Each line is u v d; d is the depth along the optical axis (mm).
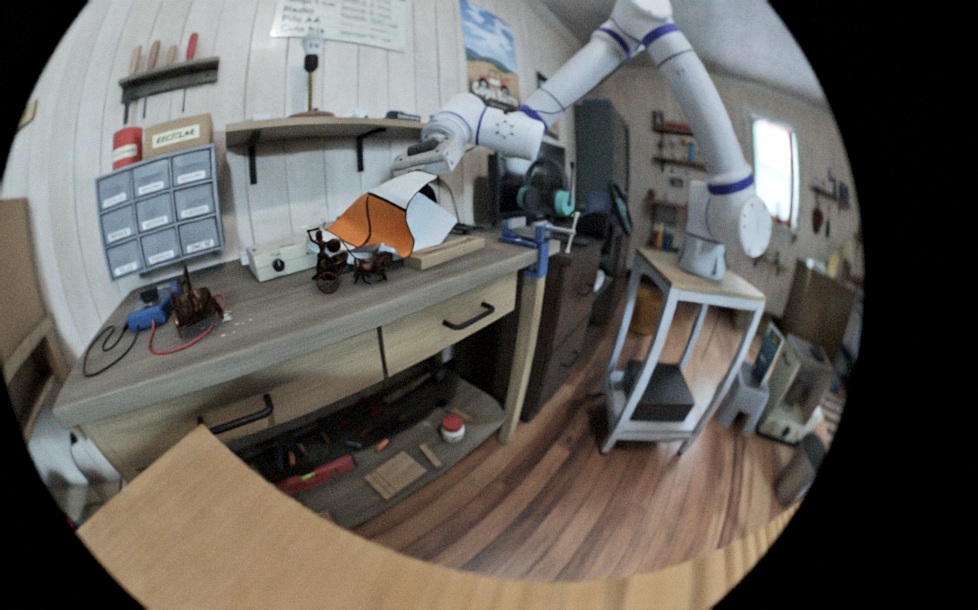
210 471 97
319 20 519
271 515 84
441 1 738
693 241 567
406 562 71
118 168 262
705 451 544
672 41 270
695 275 552
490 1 885
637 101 1782
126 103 248
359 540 81
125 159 269
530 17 1101
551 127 1440
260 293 375
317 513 493
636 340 1422
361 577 62
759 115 732
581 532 484
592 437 848
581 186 1776
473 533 565
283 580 51
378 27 639
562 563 399
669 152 1722
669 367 809
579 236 964
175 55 289
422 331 430
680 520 346
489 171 937
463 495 707
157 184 326
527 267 674
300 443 723
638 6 258
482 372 1102
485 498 687
